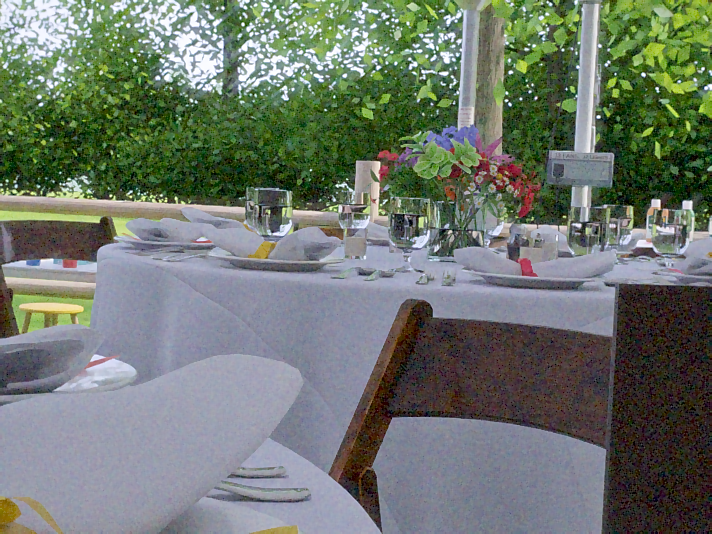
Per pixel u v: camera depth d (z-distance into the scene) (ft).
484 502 7.353
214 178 102.776
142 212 20.709
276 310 7.412
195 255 8.242
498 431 7.275
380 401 5.227
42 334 2.801
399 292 7.198
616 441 1.333
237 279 7.552
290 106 95.053
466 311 7.168
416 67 103.152
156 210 20.666
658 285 1.341
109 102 100.148
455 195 9.561
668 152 91.318
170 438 1.847
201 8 104.154
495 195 9.509
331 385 7.309
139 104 103.132
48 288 21.085
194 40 110.042
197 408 1.906
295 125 93.491
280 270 7.804
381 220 20.013
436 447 7.190
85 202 20.932
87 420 1.898
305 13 117.465
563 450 7.142
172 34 106.679
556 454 7.147
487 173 9.300
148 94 104.534
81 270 16.554
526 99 99.354
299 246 7.619
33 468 1.756
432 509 7.221
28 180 107.186
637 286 1.333
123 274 8.335
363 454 5.188
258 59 113.956
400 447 7.141
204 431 1.855
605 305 7.236
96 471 1.777
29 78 101.742
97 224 12.771
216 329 7.588
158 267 7.994
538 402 4.842
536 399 4.854
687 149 95.469
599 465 7.151
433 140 9.645
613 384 1.330
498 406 4.948
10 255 11.900
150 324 8.074
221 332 7.577
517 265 7.624
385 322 7.185
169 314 7.870
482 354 5.103
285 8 103.869
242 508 1.907
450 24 93.192
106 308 8.461
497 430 7.275
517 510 7.270
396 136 97.205
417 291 7.184
